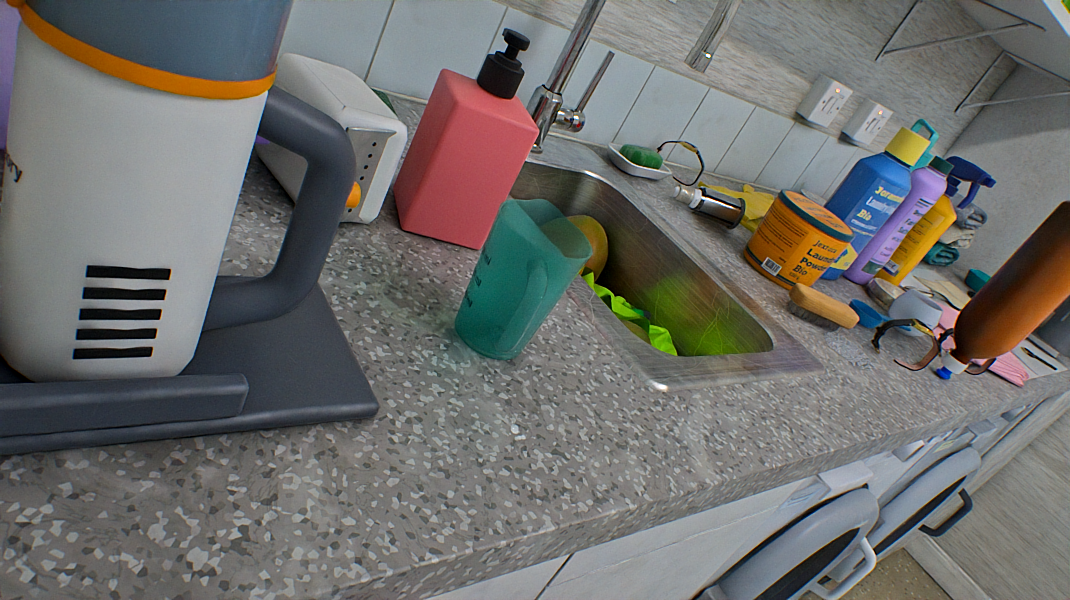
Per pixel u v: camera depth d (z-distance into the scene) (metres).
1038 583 2.006
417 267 0.545
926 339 1.063
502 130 0.546
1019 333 0.856
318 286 0.446
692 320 0.856
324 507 0.326
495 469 0.400
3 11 0.386
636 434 0.494
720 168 1.317
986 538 2.116
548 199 0.948
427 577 0.338
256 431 0.344
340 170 0.325
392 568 0.316
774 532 0.995
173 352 0.312
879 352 0.887
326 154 0.316
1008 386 1.061
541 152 0.924
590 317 0.605
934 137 1.121
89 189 0.243
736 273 0.897
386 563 0.317
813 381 0.721
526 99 0.966
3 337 0.286
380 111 0.513
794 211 0.901
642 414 0.519
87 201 0.246
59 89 0.226
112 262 0.262
